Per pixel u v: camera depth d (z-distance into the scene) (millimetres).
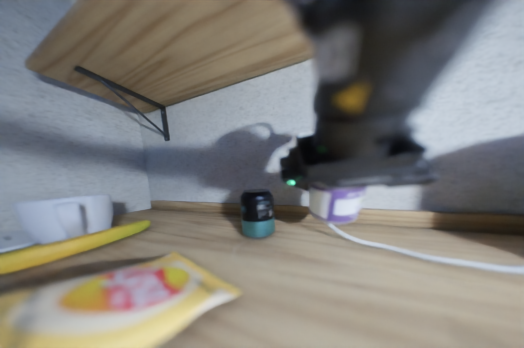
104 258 165
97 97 388
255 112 324
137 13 186
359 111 60
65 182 335
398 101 54
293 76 285
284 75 291
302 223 267
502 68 189
